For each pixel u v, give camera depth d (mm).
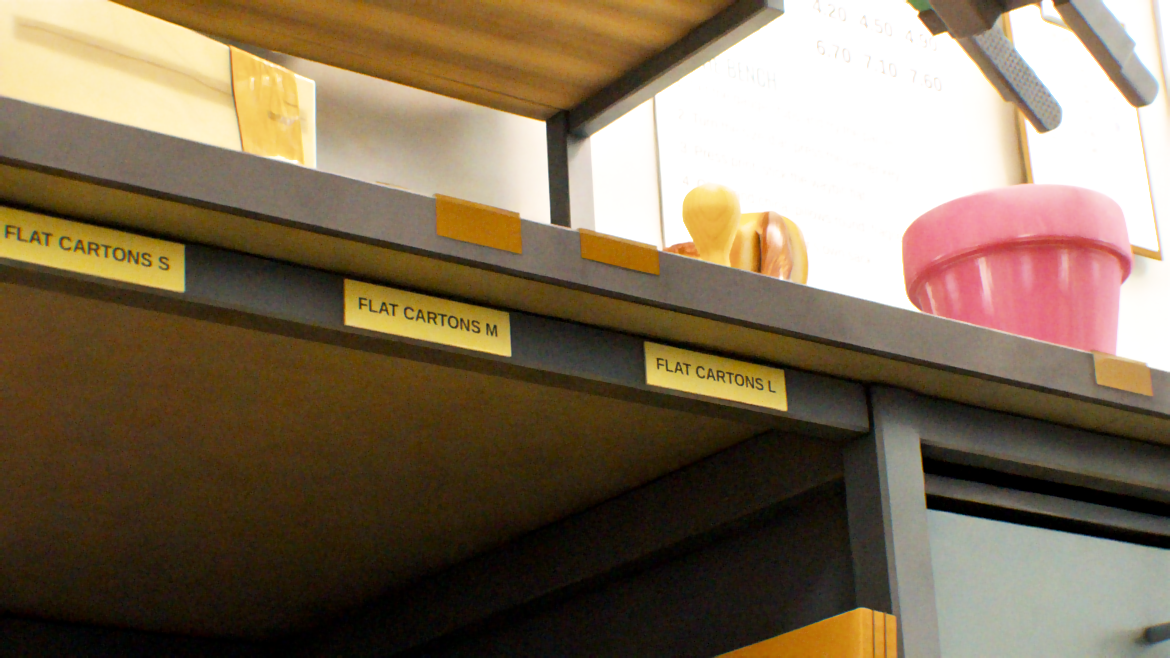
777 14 1907
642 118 2256
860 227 2384
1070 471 1337
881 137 2446
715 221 1245
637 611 1445
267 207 1014
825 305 1199
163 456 1317
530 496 1424
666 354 1177
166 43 1228
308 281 1064
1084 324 1408
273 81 1272
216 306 1034
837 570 1305
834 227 2361
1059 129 2596
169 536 1466
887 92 2474
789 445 1308
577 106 2096
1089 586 1358
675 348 1181
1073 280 1409
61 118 966
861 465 1251
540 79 2043
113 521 1430
